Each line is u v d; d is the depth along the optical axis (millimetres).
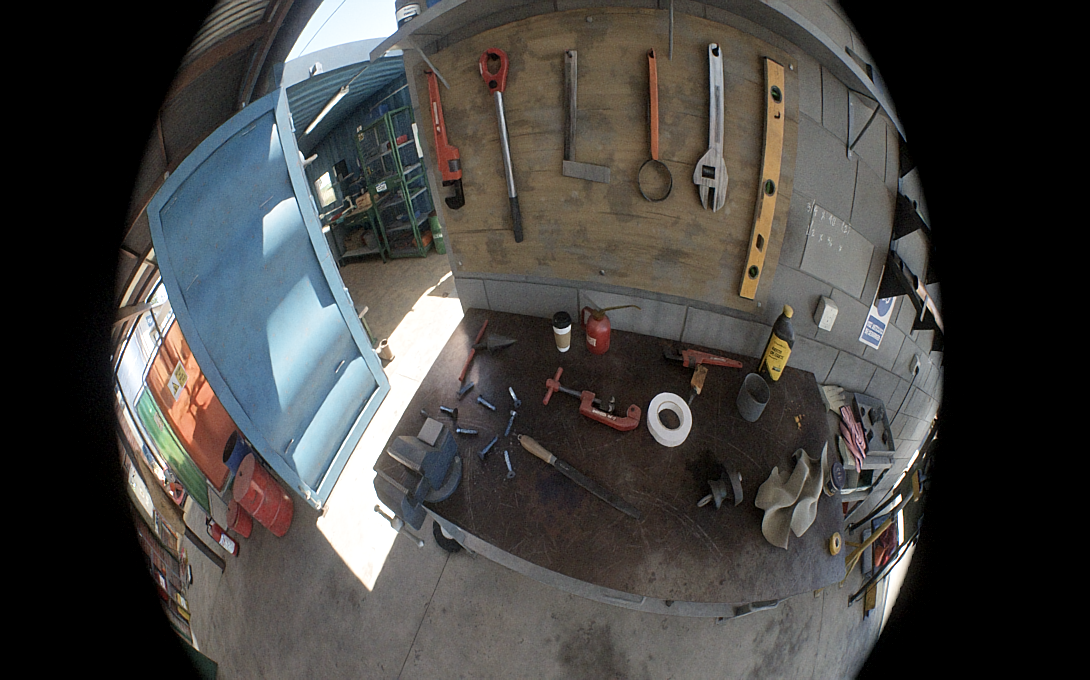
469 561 1303
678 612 804
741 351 771
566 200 746
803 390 601
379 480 543
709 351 813
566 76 525
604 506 588
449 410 828
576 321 1018
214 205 558
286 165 991
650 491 584
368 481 1681
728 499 508
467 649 987
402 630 1038
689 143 507
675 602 838
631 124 548
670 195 610
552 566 522
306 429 1449
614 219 722
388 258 4324
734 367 747
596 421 740
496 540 577
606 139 598
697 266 684
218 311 723
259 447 1035
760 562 376
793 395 607
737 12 218
